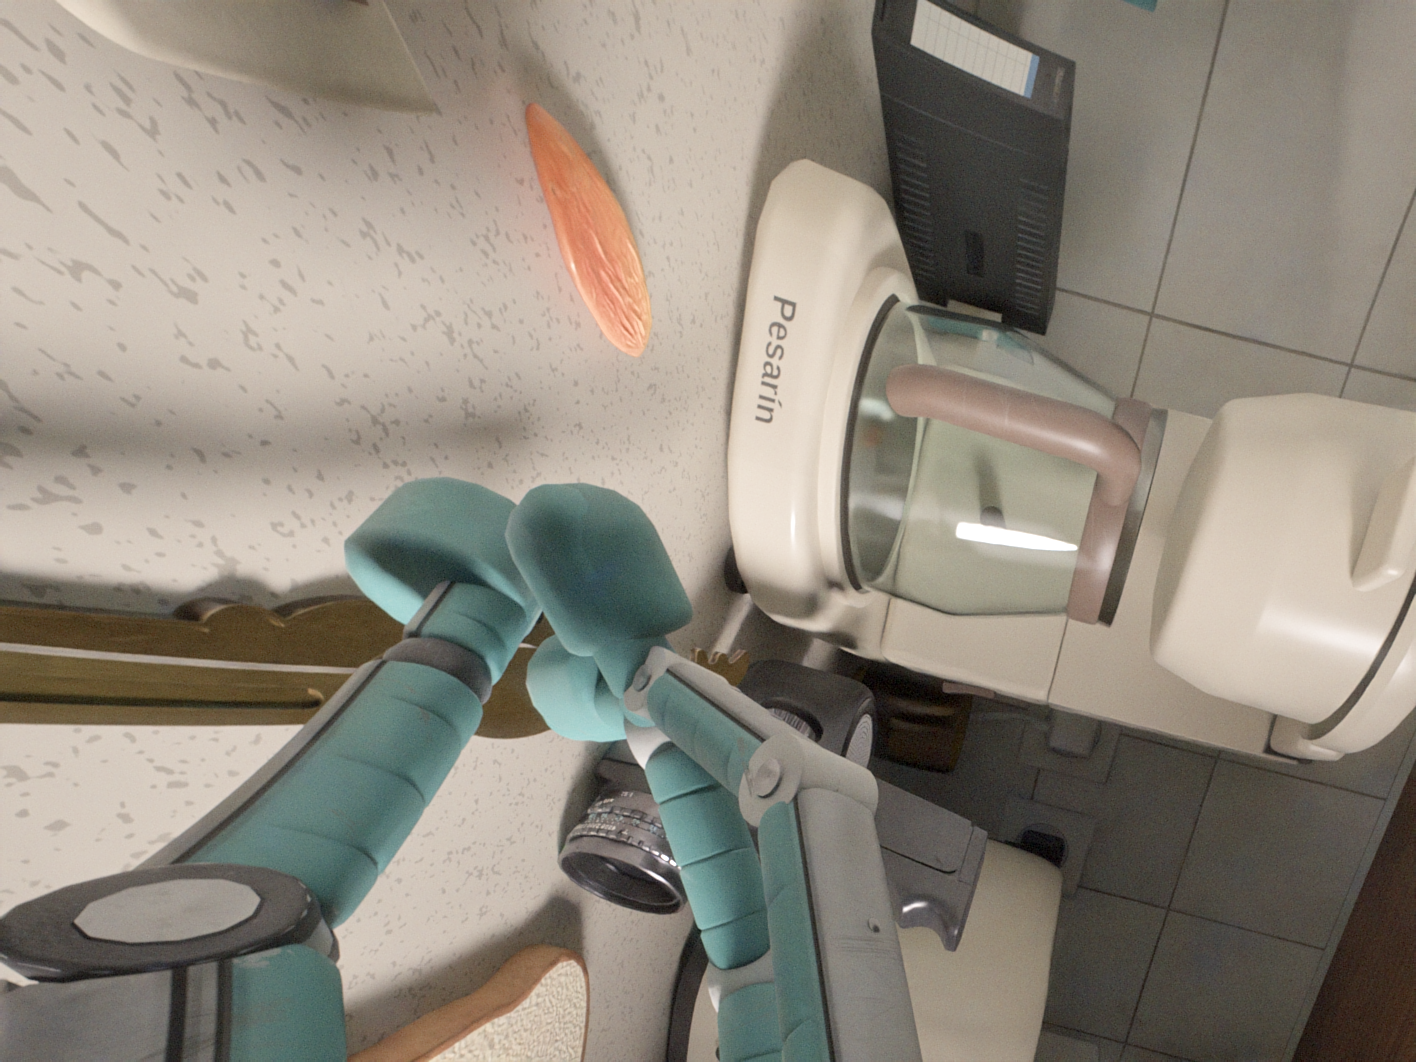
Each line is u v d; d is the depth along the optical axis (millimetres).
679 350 291
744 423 316
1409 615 331
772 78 331
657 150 270
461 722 136
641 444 280
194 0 170
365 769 122
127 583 168
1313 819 720
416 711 130
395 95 192
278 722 159
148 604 170
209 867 109
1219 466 338
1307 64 567
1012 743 715
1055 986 790
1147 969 778
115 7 163
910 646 491
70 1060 97
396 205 198
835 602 392
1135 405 359
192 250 172
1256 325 605
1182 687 491
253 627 178
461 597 147
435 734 131
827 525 345
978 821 741
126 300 166
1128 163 582
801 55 351
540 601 147
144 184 169
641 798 286
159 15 166
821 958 98
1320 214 585
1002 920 497
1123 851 741
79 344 163
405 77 194
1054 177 434
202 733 179
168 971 102
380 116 198
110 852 175
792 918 102
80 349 163
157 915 105
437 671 136
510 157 222
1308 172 579
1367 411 346
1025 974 455
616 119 254
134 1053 98
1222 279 598
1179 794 720
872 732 426
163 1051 98
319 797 117
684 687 139
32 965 101
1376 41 564
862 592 414
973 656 491
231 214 177
